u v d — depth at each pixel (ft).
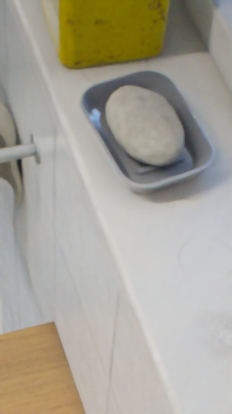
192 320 2.573
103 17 2.872
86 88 2.985
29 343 4.097
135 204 2.763
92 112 2.893
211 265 2.663
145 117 2.758
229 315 2.583
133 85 2.930
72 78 3.005
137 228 2.721
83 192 2.854
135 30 2.941
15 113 3.863
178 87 2.996
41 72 3.035
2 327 6.332
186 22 3.141
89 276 3.225
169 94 2.909
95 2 2.820
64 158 3.163
